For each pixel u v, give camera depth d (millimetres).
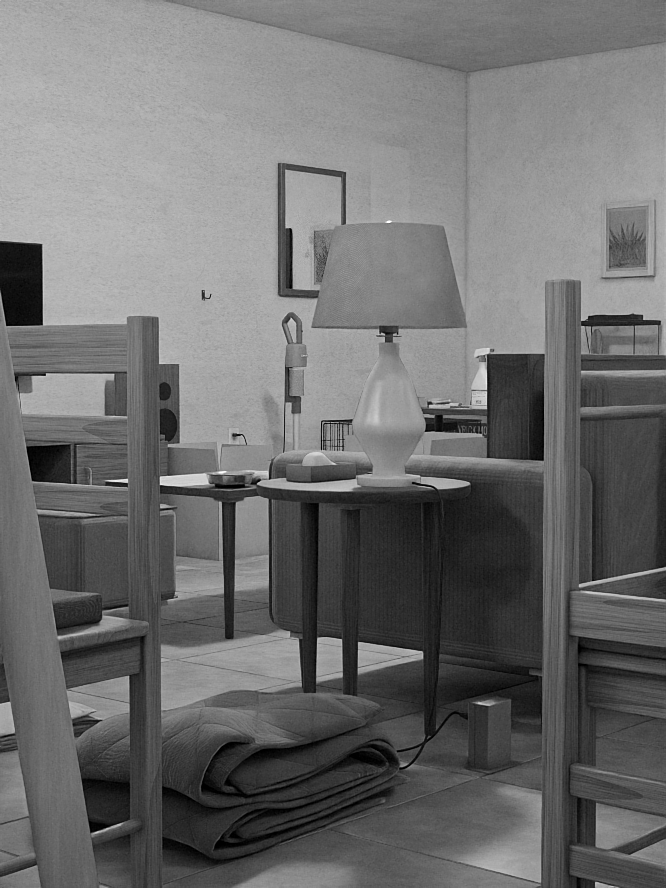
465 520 3495
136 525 2164
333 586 3763
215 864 2545
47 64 6739
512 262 8852
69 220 6860
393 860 2564
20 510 873
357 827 2748
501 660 3467
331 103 8133
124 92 7071
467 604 3501
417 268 3163
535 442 3602
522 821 2784
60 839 871
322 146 8092
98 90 6957
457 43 8193
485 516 3458
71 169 6858
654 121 8224
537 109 8700
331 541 3761
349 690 3214
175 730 2630
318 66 8047
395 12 7474
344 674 3217
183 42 7333
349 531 3191
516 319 8850
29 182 6689
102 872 2504
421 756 3247
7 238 6613
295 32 7908
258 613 5126
